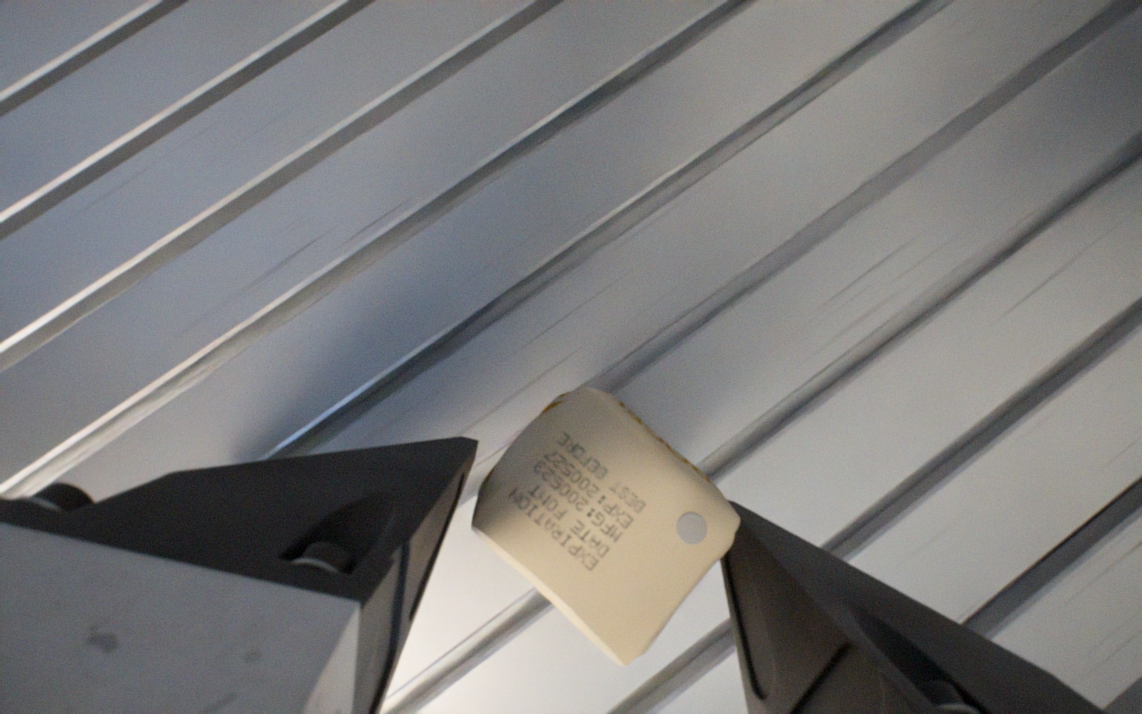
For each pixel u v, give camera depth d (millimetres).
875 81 207
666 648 178
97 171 214
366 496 66
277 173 209
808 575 78
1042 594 179
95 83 213
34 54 216
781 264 209
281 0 217
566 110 210
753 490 185
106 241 203
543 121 208
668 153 204
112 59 215
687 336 206
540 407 191
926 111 205
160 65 214
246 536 50
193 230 207
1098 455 185
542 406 191
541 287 210
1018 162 201
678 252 198
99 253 203
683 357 193
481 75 211
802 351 192
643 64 217
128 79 213
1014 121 204
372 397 205
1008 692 58
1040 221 210
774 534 94
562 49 212
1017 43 208
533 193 203
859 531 192
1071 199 211
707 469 198
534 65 211
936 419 188
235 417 192
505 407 191
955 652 64
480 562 184
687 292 196
